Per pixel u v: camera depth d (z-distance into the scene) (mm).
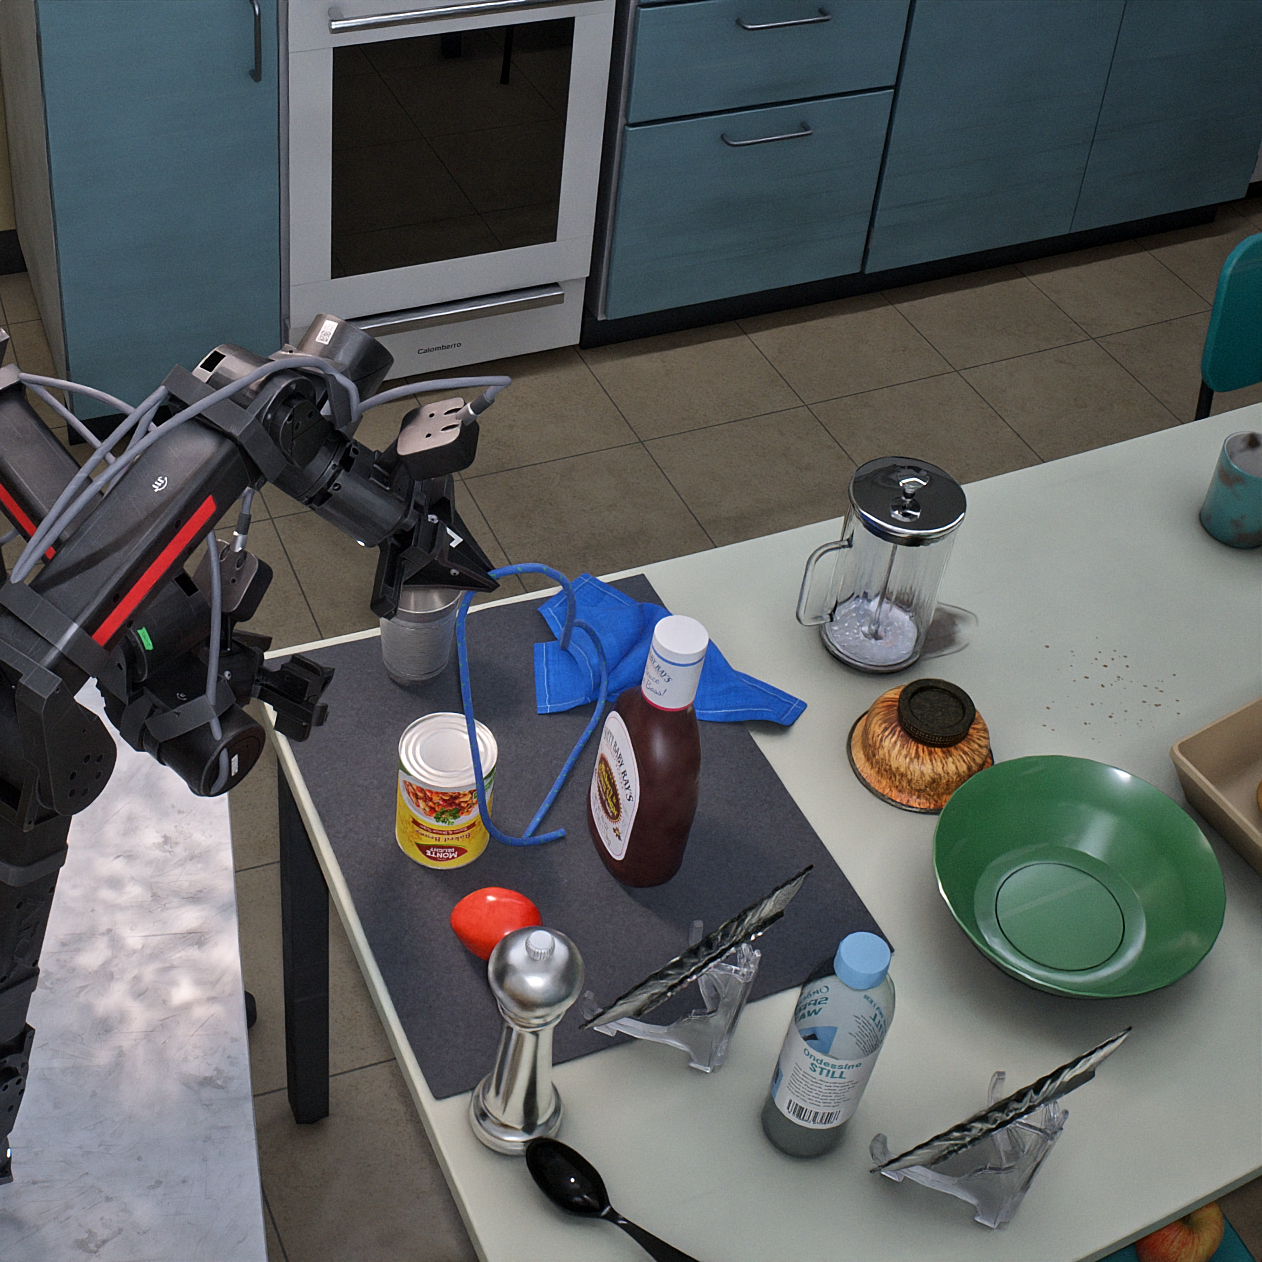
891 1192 1104
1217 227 3657
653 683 1258
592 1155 1136
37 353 3178
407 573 1184
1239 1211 1764
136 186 2662
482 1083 1163
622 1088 1183
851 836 1381
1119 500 1744
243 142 2685
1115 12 3157
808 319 3331
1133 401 3122
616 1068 1197
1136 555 1672
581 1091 1181
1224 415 1868
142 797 1437
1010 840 1353
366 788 1418
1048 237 3509
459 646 1260
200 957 1302
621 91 2897
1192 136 3406
